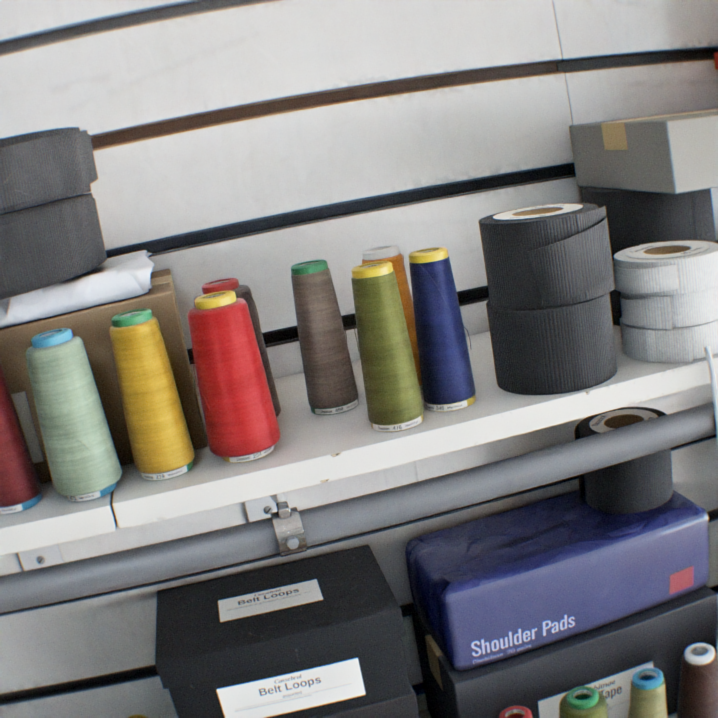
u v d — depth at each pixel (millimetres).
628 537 775
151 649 842
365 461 603
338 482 849
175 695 706
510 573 753
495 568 759
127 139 755
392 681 741
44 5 699
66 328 578
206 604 781
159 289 645
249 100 758
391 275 602
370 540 869
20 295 597
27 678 819
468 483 616
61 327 612
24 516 570
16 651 811
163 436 591
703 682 734
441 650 789
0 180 548
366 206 816
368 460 603
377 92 796
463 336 638
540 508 857
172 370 605
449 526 885
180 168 757
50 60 711
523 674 769
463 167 813
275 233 787
